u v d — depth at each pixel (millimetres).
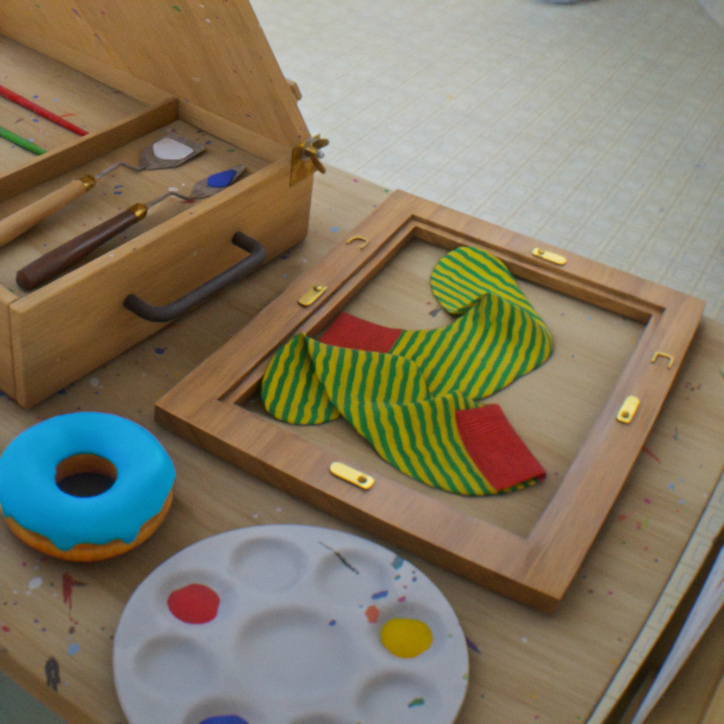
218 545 523
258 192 724
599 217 2257
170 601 493
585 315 714
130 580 512
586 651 459
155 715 425
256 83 709
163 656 462
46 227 703
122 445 562
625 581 499
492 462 583
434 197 2330
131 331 671
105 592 504
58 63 929
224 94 763
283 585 503
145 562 524
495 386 647
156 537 540
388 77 2872
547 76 2903
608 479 548
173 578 504
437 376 657
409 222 798
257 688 441
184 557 515
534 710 429
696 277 2045
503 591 494
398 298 735
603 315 713
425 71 2912
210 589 501
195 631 471
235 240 717
